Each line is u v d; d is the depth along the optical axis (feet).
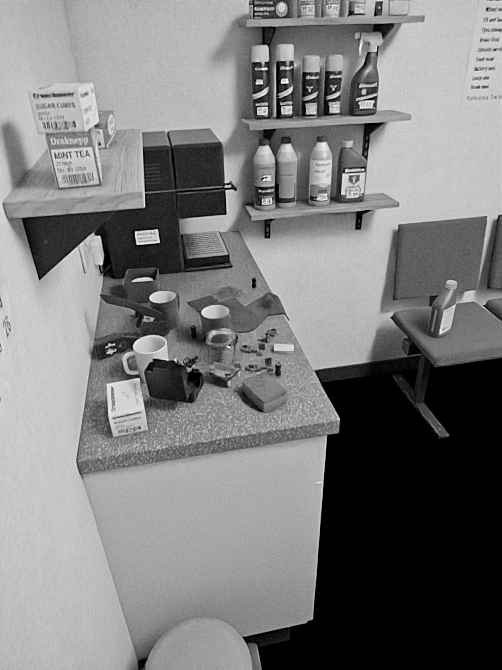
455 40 6.097
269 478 3.556
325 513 6.190
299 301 7.625
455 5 5.892
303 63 5.638
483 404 7.911
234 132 6.148
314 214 6.333
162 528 3.609
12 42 2.833
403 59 6.093
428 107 6.461
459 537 5.844
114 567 3.733
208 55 5.656
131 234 5.173
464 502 6.276
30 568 2.041
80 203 2.338
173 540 3.704
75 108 2.278
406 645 4.829
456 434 7.339
